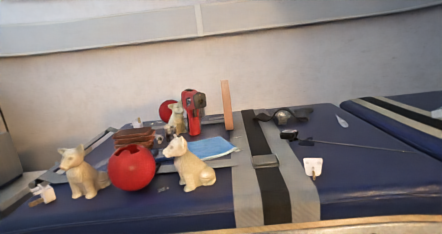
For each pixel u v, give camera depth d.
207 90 1.164
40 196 0.579
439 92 1.034
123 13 1.029
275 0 1.008
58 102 1.188
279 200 0.474
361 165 0.550
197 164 0.529
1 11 1.099
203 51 1.123
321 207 0.477
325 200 0.473
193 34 1.044
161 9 1.023
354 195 0.472
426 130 0.683
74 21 1.039
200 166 0.533
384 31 1.093
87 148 0.833
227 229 0.498
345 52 1.115
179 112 0.851
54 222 0.495
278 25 1.031
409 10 1.073
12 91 1.179
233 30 1.038
